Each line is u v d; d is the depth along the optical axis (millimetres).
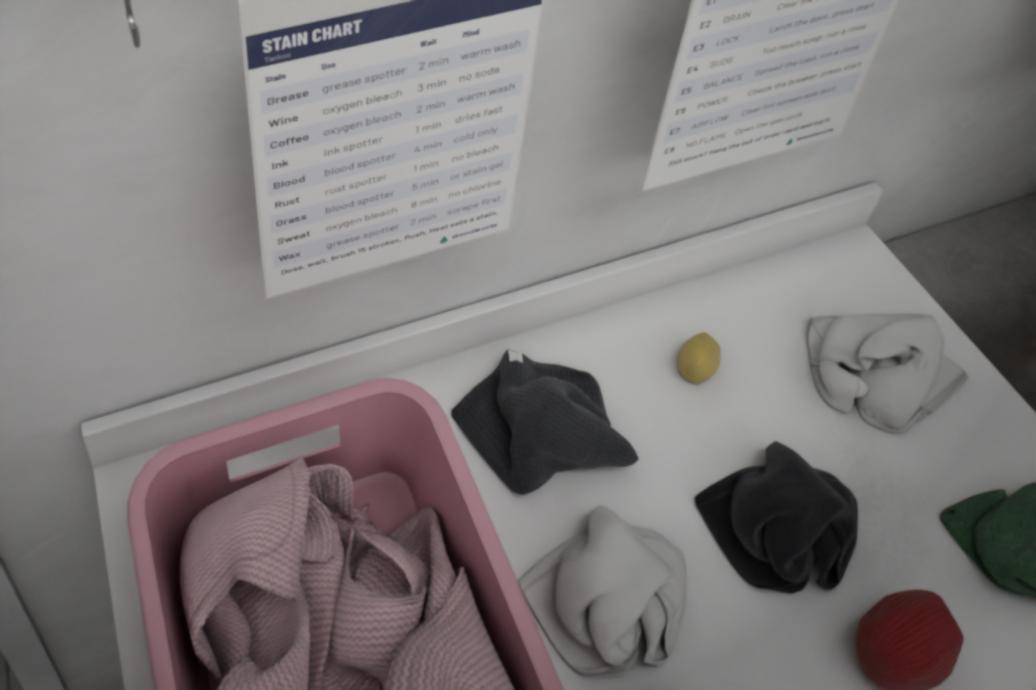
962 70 1072
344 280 929
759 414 1000
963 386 1025
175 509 865
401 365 1024
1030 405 1096
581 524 917
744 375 1032
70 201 752
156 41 687
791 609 865
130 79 700
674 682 822
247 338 934
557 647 839
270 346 954
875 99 1049
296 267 788
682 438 980
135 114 721
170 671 719
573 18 815
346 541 849
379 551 836
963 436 985
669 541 906
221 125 756
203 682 814
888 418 982
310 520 843
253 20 624
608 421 970
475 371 1032
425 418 875
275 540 782
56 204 749
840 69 876
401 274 954
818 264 1137
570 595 833
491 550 784
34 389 874
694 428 988
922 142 1139
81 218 767
